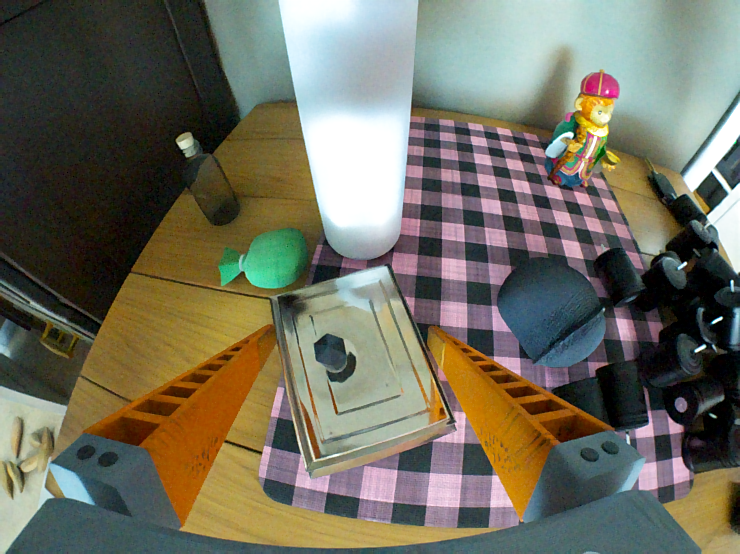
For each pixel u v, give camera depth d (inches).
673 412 6.44
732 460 4.08
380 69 4.50
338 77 4.51
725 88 8.84
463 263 9.94
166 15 9.64
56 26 4.94
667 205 12.24
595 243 10.50
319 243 10.43
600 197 12.10
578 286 6.86
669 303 8.74
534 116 15.47
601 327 6.42
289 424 7.22
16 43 3.82
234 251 9.53
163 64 10.84
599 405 5.96
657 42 9.05
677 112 11.65
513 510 5.88
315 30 3.81
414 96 16.16
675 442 6.18
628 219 11.48
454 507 6.05
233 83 16.42
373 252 9.25
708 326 6.24
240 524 5.77
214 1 11.50
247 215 11.38
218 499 6.07
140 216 12.23
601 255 9.02
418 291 9.37
